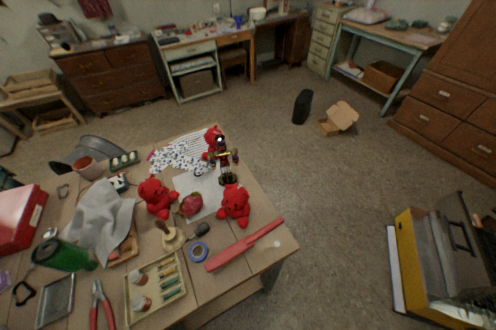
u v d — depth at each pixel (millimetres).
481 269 811
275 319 1219
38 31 1981
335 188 1801
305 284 1330
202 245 650
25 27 2069
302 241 1512
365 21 2259
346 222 1593
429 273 1057
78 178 876
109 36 2345
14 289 606
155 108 2737
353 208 1668
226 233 692
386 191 1760
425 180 1819
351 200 1717
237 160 737
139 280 564
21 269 647
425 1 2053
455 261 917
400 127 2205
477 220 1177
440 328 1176
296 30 2861
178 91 2889
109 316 545
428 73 1813
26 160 2186
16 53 2162
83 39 2242
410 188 1771
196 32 2447
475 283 816
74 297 586
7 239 635
